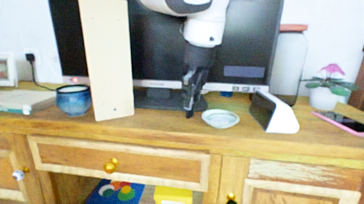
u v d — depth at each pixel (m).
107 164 0.483
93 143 0.503
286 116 0.434
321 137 0.442
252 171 0.482
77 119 0.519
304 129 0.481
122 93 0.523
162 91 0.662
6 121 0.527
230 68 0.582
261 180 0.486
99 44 0.458
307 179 0.465
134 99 0.646
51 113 0.557
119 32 0.472
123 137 0.483
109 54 0.476
